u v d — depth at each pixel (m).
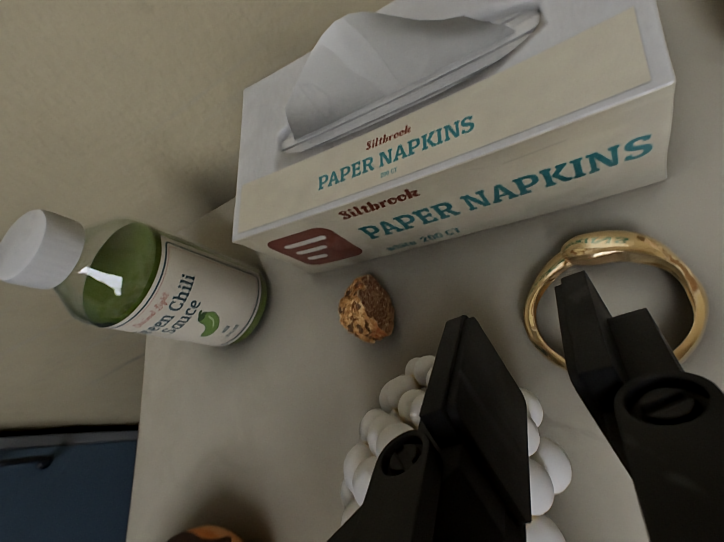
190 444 0.333
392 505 0.075
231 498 0.298
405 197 0.222
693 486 0.053
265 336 0.329
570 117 0.176
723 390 0.189
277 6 0.299
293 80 0.279
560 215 0.242
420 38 0.213
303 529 0.265
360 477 0.167
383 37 0.217
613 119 0.177
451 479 0.081
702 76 0.230
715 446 0.056
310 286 0.321
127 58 0.313
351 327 0.256
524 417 0.116
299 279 0.329
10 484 0.900
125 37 0.302
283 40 0.318
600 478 0.199
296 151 0.263
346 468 0.183
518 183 0.213
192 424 0.339
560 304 0.097
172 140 0.376
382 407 0.205
